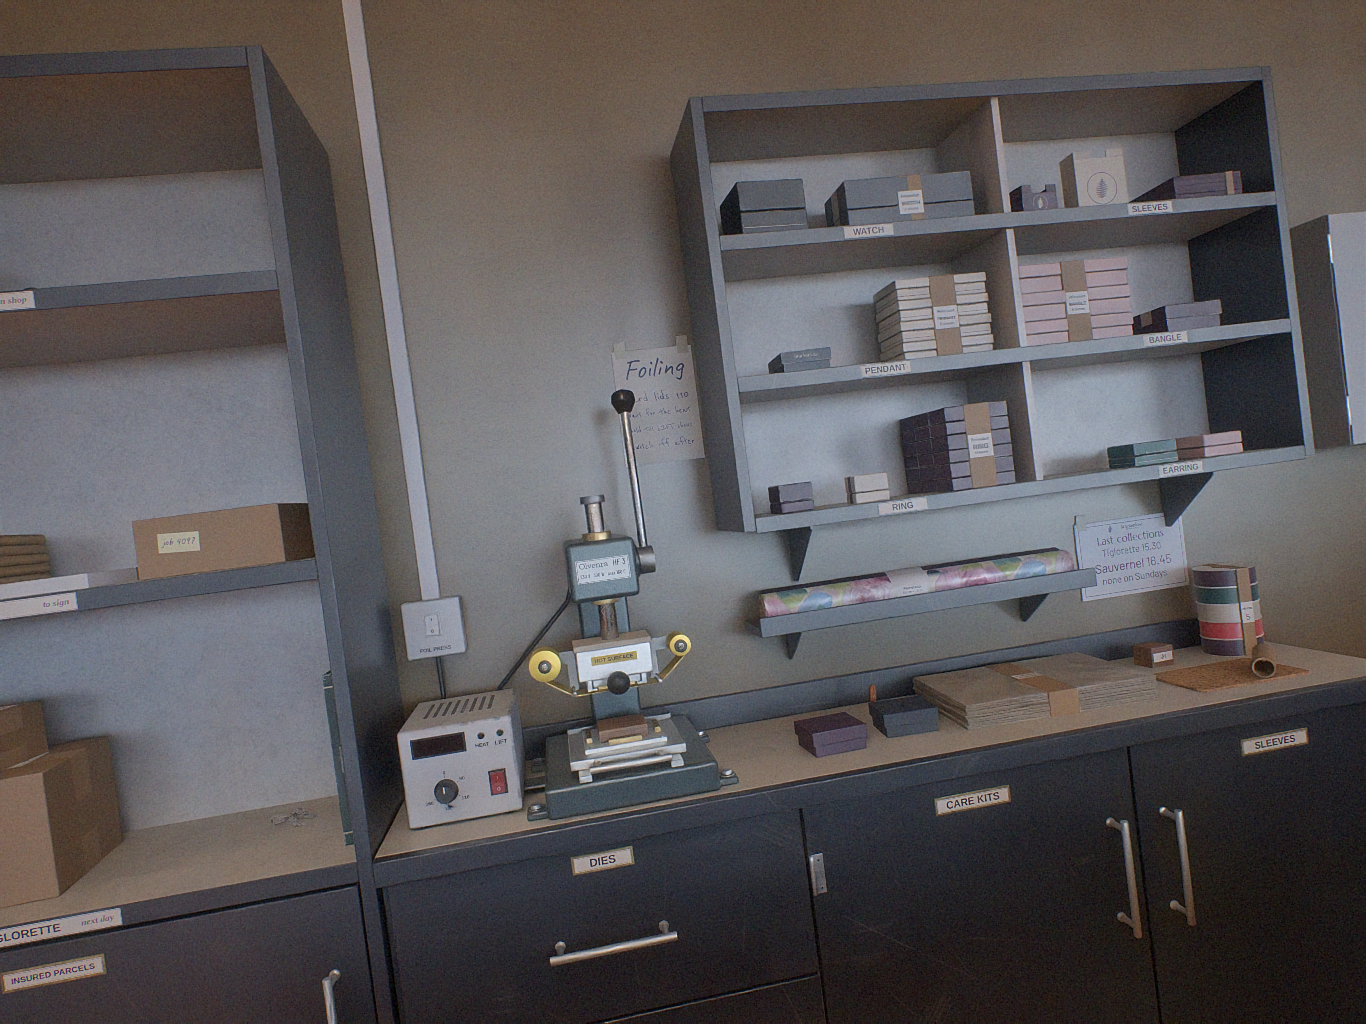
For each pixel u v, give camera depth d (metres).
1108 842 1.191
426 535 1.350
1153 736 1.185
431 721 1.152
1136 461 1.365
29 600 0.981
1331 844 1.246
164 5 1.310
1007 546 1.523
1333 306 1.522
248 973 1.016
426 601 1.334
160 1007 1.001
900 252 1.389
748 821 1.111
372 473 1.355
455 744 1.119
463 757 1.121
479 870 1.058
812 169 1.458
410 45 1.366
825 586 1.373
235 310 1.109
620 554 1.166
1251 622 1.449
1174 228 1.463
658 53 1.428
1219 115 1.463
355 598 1.128
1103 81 1.329
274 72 1.066
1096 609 1.550
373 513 1.314
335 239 1.299
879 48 1.488
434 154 1.371
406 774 1.110
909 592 1.378
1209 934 1.215
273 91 1.049
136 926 1.000
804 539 1.369
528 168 1.394
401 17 1.364
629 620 1.305
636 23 1.422
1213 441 1.383
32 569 1.159
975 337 1.351
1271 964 1.231
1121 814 1.194
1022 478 1.361
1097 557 1.547
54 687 1.262
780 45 1.460
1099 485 1.327
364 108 1.337
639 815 1.074
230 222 1.301
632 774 1.107
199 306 1.072
